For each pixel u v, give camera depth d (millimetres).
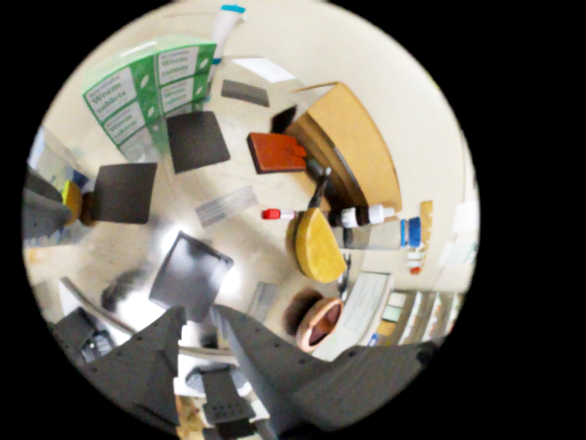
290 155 187
